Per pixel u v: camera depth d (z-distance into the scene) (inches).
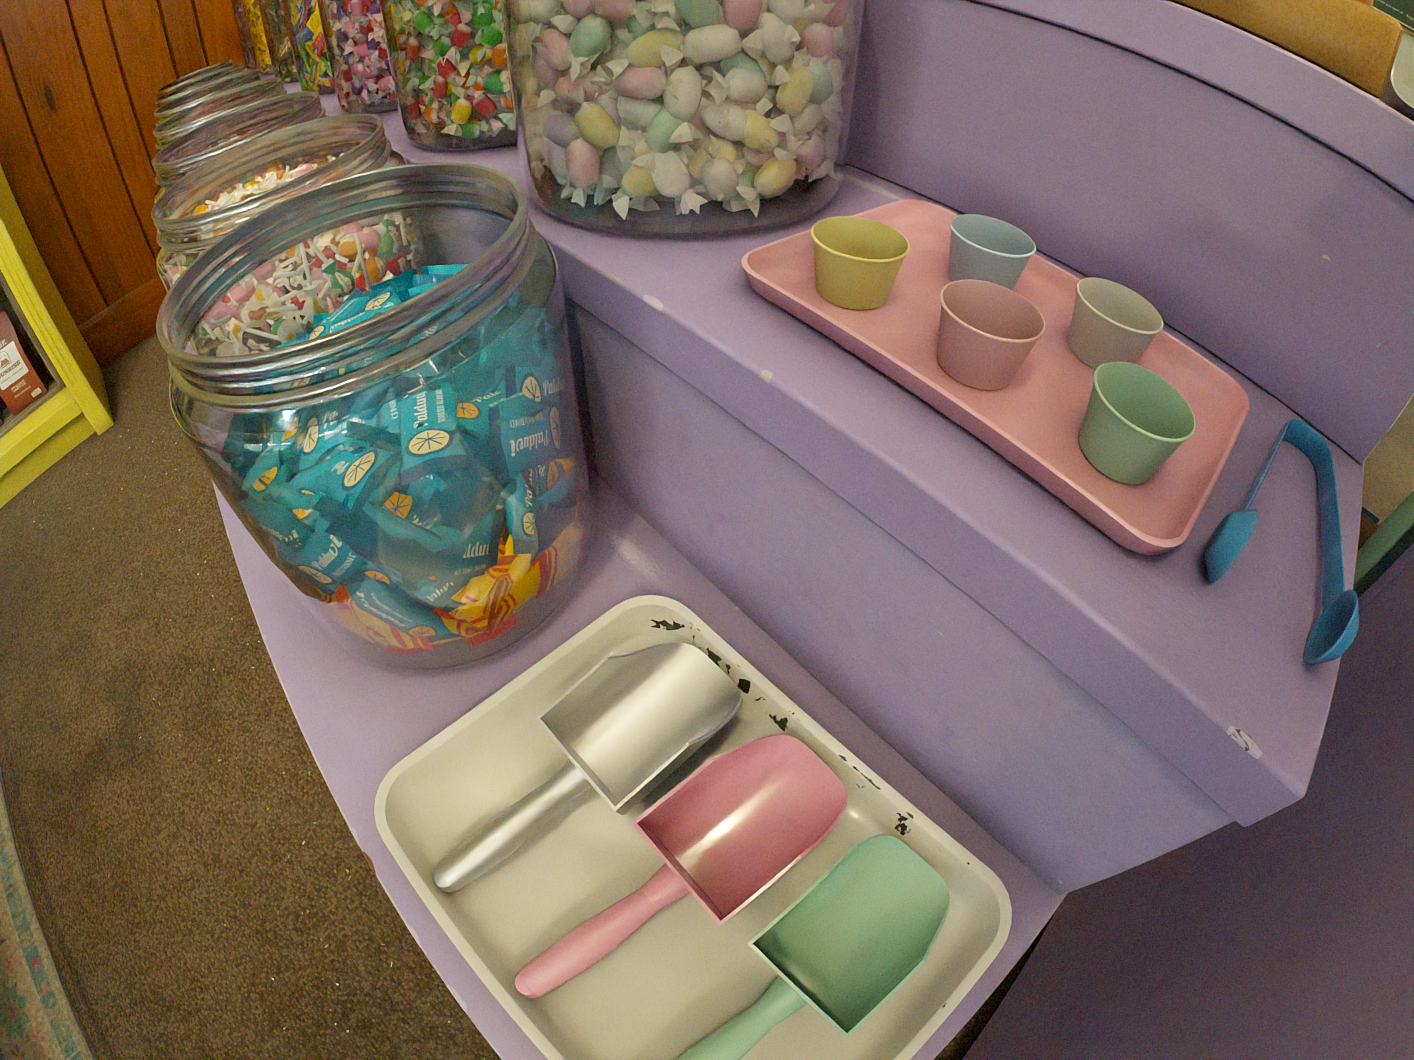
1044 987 17.49
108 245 47.19
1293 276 9.94
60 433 42.49
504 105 18.68
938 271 13.79
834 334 11.56
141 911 21.40
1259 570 8.40
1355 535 8.84
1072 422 10.48
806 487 12.19
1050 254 14.92
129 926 20.66
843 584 12.84
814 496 12.14
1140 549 8.36
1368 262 8.26
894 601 11.78
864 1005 9.81
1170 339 11.80
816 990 10.74
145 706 29.28
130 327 53.53
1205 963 10.42
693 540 17.27
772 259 13.44
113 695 29.39
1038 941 22.97
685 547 17.91
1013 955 11.05
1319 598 7.95
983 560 9.31
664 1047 10.06
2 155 32.63
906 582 11.23
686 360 12.93
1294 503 9.40
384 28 21.50
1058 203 13.96
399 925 23.64
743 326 12.25
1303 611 7.81
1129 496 9.33
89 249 45.57
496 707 14.46
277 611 16.77
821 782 13.28
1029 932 11.36
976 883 11.78
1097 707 8.79
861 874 12.13
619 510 19.50
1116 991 13.21
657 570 18.09
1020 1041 15.70
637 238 14.70
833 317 12.32
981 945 10.84
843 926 11.54
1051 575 8.48
